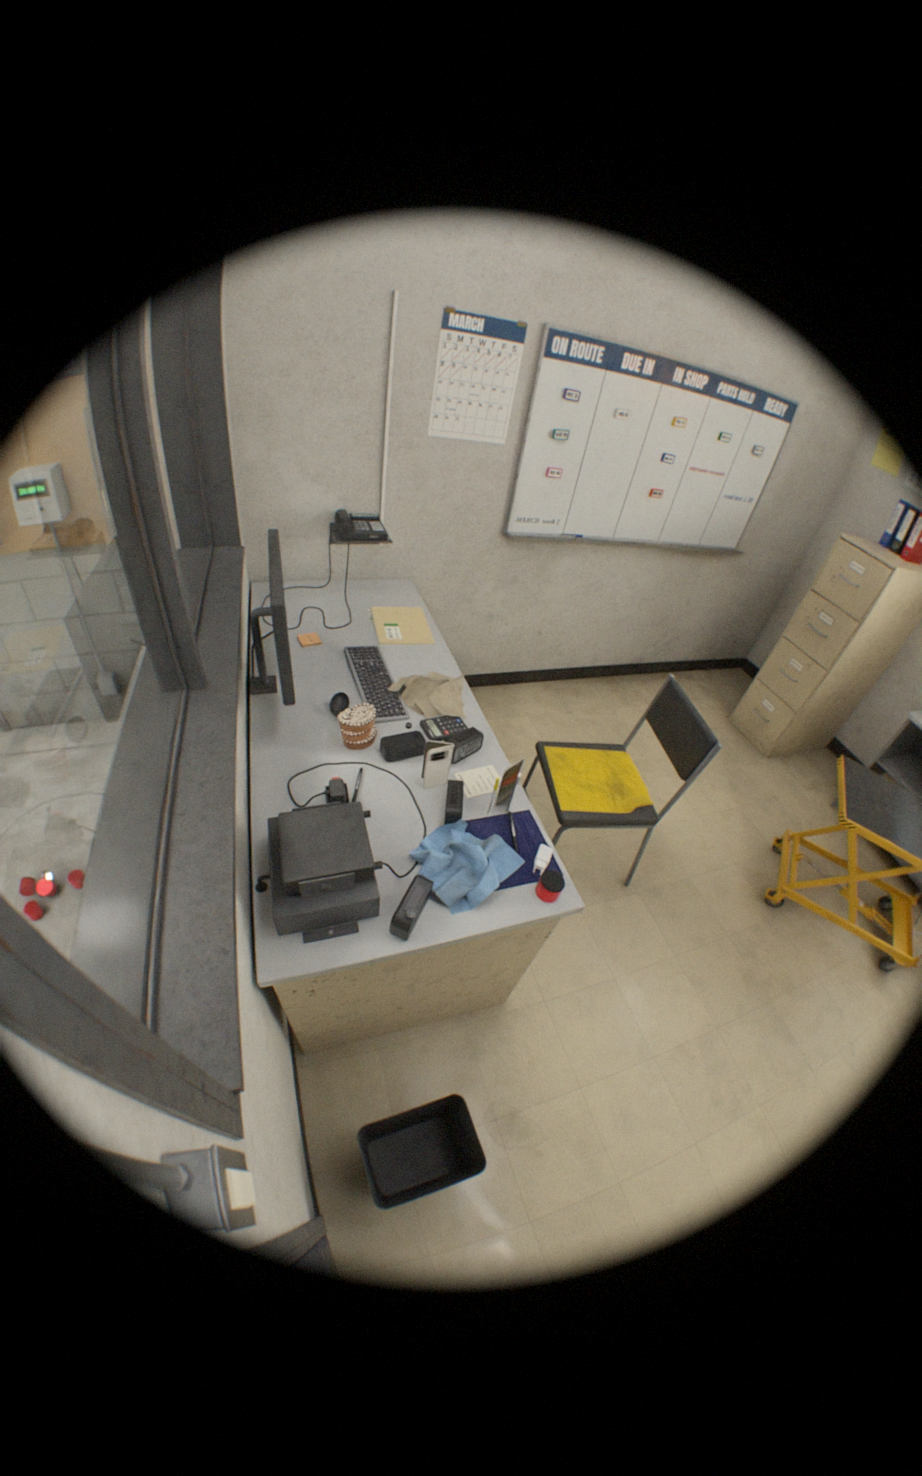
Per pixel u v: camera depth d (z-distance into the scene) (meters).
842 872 2.259
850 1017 1.686
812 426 2.318
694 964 1.820
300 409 1.705
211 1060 0.567
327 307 1.484
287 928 0.961
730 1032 1.628
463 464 2.039
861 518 2.586
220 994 0.630
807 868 2.254
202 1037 0.585
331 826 1.021
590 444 2.109
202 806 0.856
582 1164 1.288
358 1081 1.396
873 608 2.127
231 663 1.178
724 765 2.760
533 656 2.964
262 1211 0.559
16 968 0.188
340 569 2.218
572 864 2.108
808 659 2.515
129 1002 0.598
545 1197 1.214
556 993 1.682
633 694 3.177
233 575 1.527
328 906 0.953
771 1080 1.501
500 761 1.459
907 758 2.383
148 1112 0.318
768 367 2.020
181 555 1.600
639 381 1.949
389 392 1.739
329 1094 1.357
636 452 2.193
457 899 1.079
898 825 1.642
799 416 2.258
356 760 1.382
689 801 2.498
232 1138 0.525
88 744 2.225
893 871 1.653
